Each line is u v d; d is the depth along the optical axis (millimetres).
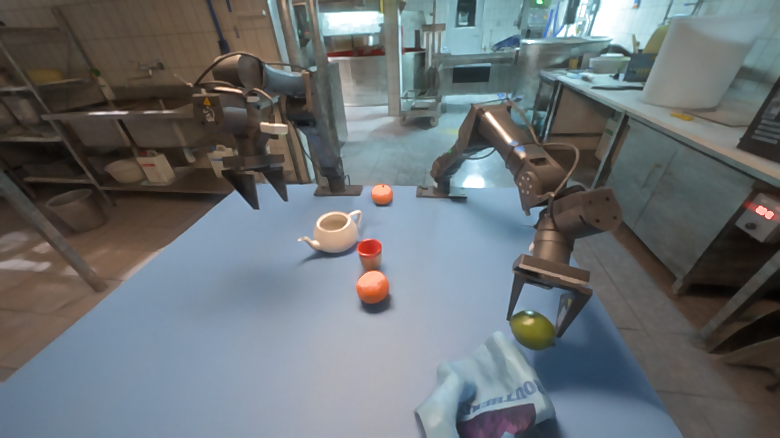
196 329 601
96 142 2416
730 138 1290
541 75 3394
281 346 558
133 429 451
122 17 2341
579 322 569
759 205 1134
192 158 2625
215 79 521
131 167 2581
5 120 2666
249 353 549
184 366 534
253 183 545
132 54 2505
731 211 1223
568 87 2961
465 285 664
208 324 610
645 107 1786
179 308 651
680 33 1623
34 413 478
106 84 2599
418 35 6793
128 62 2552
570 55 3378
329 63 3399
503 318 585
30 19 2467
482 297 633
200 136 2442
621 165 1958
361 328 583
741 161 1135
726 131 1366
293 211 983
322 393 481
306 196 1068
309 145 2369
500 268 705
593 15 4059
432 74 4022
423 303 627
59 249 1603
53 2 2357
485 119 603
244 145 550
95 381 519
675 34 1651
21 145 3039
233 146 2886
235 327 600
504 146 555
